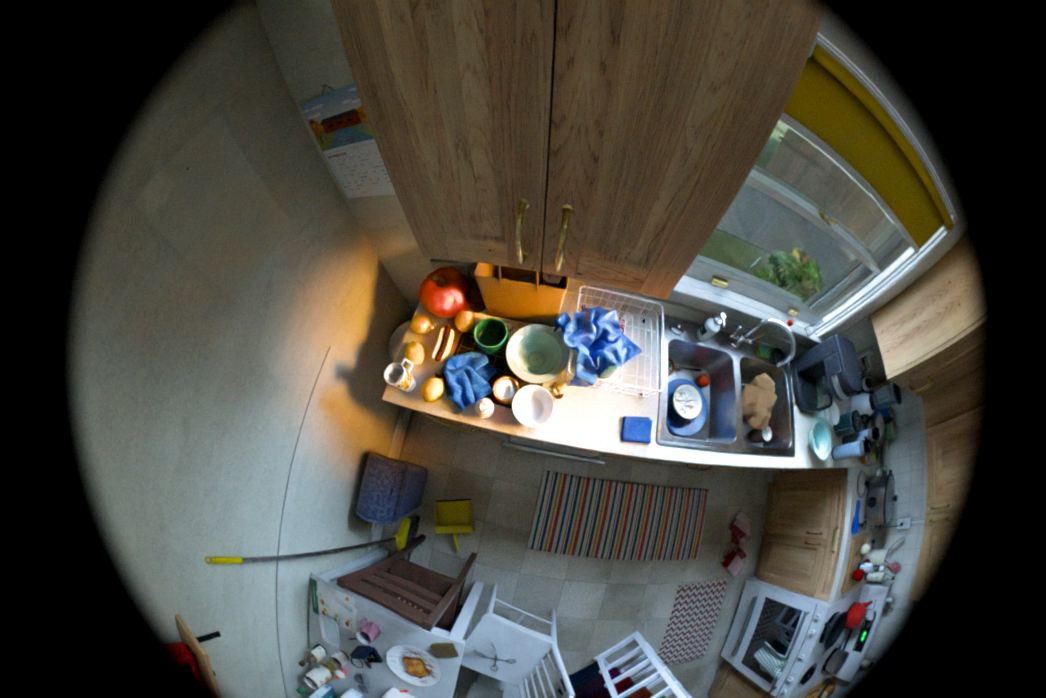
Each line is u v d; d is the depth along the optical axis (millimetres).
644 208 354
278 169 472
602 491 1627
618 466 1693
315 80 342
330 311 925
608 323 913
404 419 1738
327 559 922
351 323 1077
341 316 999
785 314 878
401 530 1373
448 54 182
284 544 650
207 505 352
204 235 314
